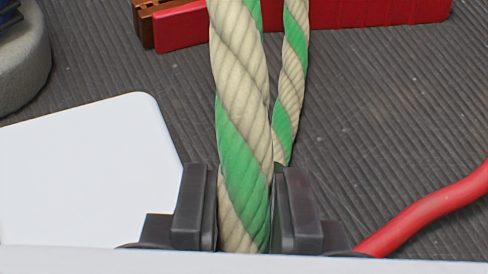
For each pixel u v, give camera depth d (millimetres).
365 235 323
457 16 409
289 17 369
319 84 376
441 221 328
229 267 98
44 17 366
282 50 368
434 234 324
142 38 381
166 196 299
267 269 98
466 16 410
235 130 167
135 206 296
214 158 347
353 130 358
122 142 315
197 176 166
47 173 304
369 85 376
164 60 383
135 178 304
